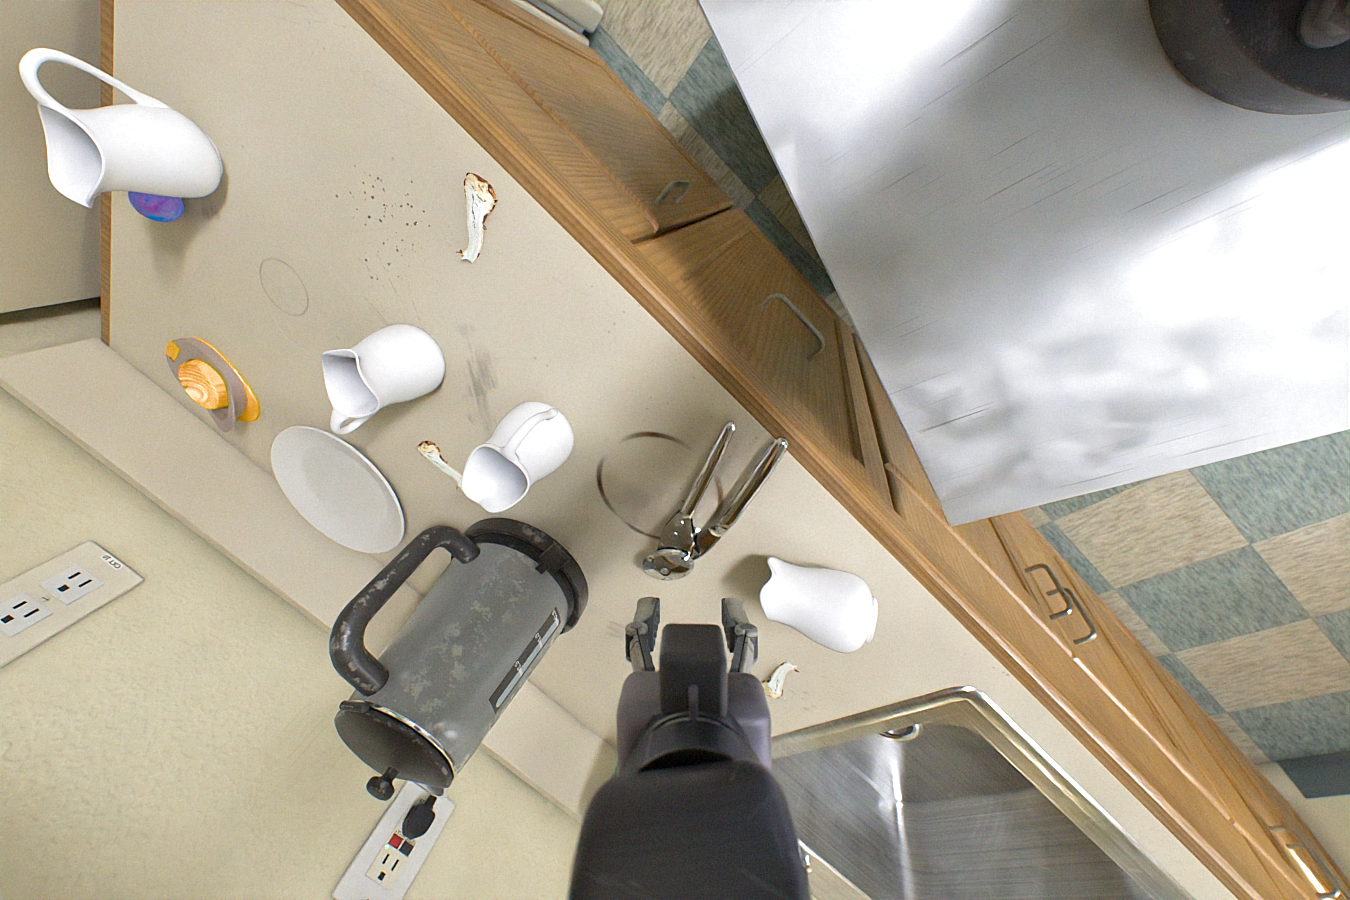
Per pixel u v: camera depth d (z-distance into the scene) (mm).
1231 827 671
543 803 643
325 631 595
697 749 130
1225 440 319
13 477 497
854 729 543
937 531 554
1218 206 266
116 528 525
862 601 391
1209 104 249
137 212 479
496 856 577
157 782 444
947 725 740
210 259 481
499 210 369
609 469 464
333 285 452
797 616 403
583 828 110
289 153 397
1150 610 1333
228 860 445
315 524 629
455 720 395
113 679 463
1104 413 332
